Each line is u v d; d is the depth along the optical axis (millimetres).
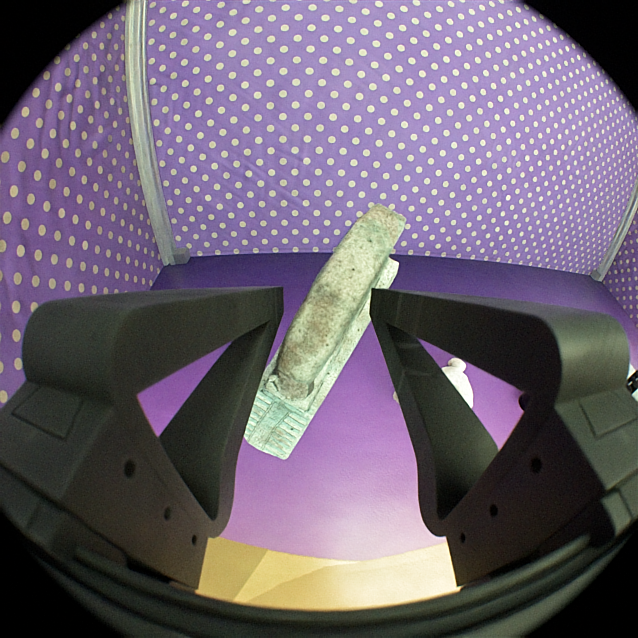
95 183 287
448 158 454
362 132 423
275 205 518
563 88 288
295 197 510
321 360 74
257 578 195
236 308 56
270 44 295
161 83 310
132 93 291
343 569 207
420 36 281
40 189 180
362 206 530
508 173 464
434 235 582
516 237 581
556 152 407
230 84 340
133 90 290
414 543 226
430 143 434
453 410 59
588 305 543
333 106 387
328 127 415
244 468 285
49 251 218
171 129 380
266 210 524
